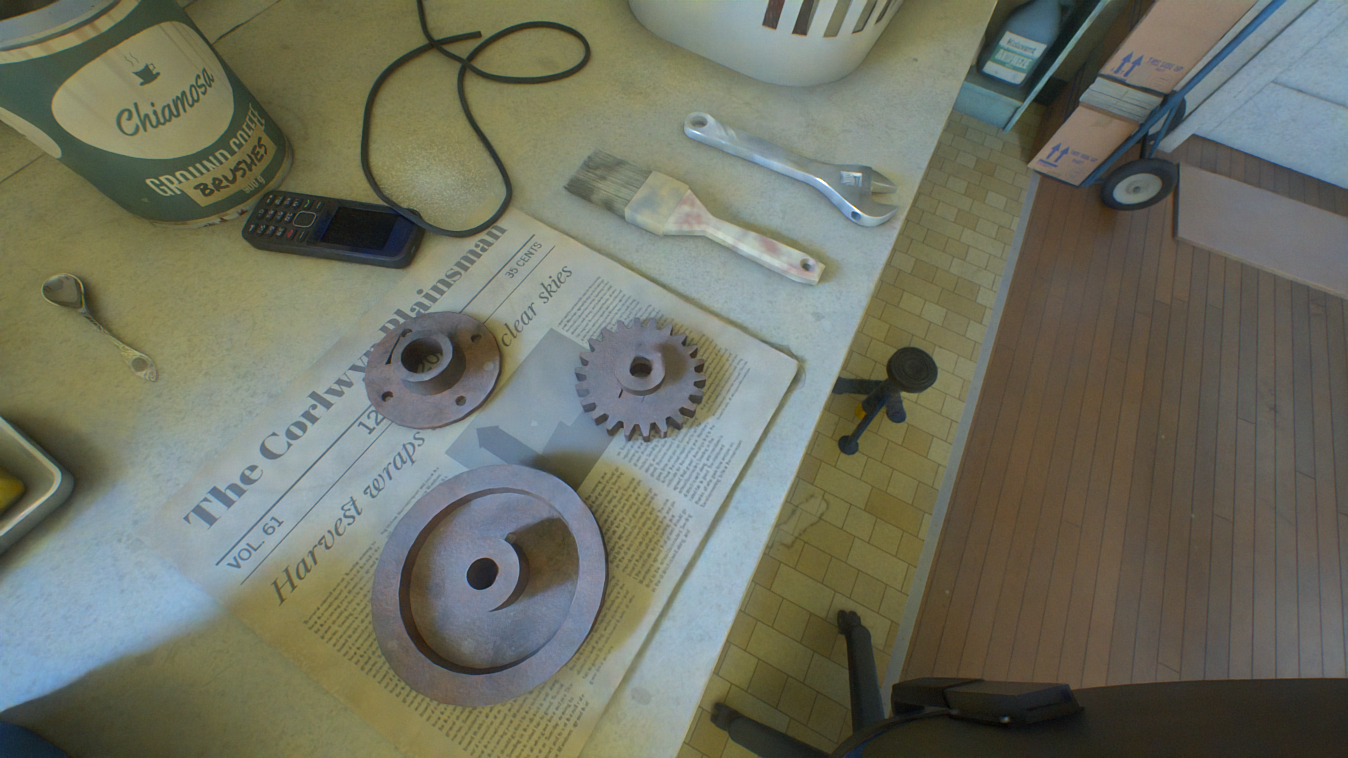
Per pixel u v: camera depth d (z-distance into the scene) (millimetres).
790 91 457
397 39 452
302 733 243
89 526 274
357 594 264
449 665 238
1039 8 1577
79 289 329
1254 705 381
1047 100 1914
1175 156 1859
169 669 250
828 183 397
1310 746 284
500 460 298
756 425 317
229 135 332
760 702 1065
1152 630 1174
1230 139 1869
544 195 389
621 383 298
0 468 271
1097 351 1483
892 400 1238
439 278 348
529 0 488
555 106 430
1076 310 1540
